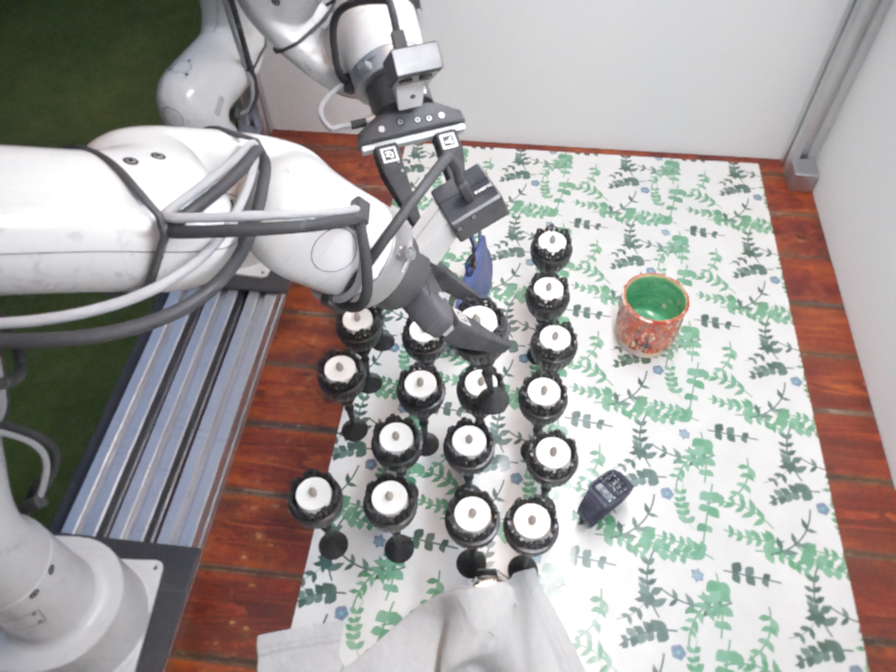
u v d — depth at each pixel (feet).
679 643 2.466
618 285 3.446
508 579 2.608
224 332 3.178
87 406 6.345
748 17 3.380
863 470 2.847
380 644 2.474
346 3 2.072
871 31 3.235
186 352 3.091
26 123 8.833
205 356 3.076
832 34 3.398
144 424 2.899
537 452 2.412
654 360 3.179
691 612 2.528
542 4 3.445
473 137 4.106
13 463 6.019
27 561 1.845
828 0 3.277
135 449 2.844
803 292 3.405
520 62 3.700
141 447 2.905
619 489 2.600
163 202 1.285
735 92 3.694
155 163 1.324
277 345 3.270
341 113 4.080
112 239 1.249
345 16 2.221
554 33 3.554
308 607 2.561
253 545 2.706
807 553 2.647
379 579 2.617
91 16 10.328
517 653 2.301
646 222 3.700
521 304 3.386
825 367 3.146
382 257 1.603
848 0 3.266
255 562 2.667
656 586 2.584
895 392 2.849
